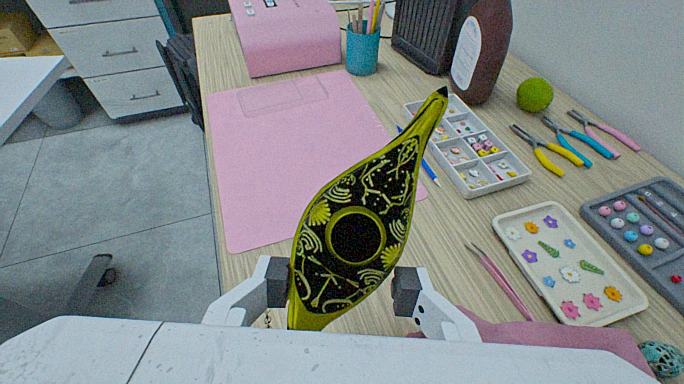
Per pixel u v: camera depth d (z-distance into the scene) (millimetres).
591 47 556
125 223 1304
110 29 1325
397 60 687
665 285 355
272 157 492
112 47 1377
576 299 354
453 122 550
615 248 395
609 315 334
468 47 527
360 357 92
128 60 1436
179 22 1847
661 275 372
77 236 1262
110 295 1114
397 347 97
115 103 1560
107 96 1523
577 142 526
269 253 388
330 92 605
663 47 463
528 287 365
